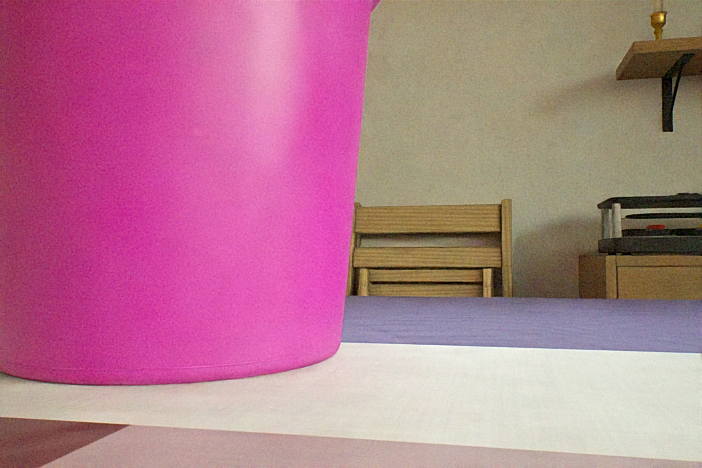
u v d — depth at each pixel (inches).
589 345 21.19
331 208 17.29
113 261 14.48
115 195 14.39
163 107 14.39
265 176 15.42
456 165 69.13
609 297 48.59
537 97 67.48
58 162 14.51
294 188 16.01
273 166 15.54
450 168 69.26
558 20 67.29
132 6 14.19
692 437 10.61
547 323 27.89
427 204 69.68
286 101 15.67
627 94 65.49
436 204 69.46
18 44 14.68
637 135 65.14
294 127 15.88
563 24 67.16
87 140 14.36
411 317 30.67
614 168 65.51
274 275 15.77
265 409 12.56
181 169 14.55
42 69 14.48
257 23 15.08
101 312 14.57
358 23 18.04
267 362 15.82
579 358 18.57
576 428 11.14
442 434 10.78
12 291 15.35
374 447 10.06
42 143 14.60
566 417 11.89
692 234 52.69
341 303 18.70
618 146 65.50
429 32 70.32
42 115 14.55
